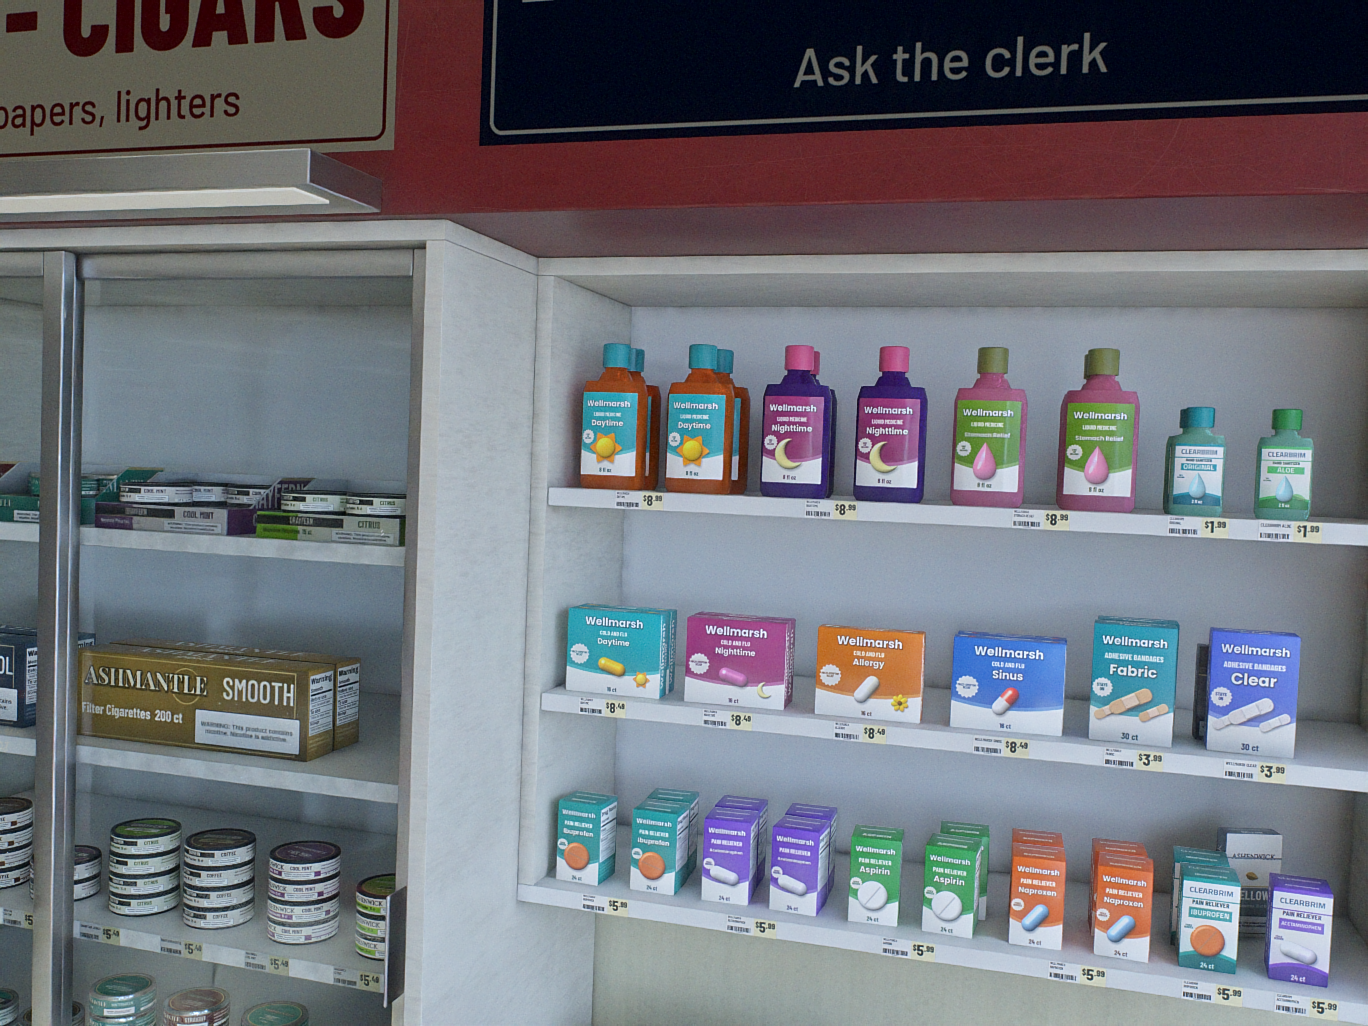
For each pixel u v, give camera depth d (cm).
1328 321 128.0
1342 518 125.1
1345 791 128.7
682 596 148.8
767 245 115.0
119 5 114.5
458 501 112.7
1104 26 90.0
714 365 126.6
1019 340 136.8
